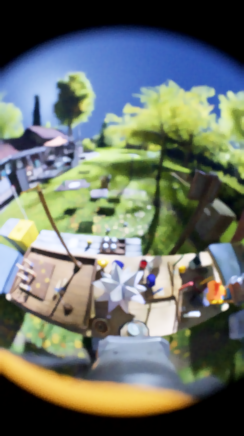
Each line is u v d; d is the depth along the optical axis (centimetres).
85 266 65.0
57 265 61.5
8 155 445.2
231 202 312.2
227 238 192.2
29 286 41.4
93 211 243.0
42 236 118.0
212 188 71.7
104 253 110.4
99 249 115.8
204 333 52.4
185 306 43.5
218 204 168.0
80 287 52.8
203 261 71.9
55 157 1329.6
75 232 188.5
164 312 43.8
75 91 868.4
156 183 446.8
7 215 204.5
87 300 47.0
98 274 63.3
